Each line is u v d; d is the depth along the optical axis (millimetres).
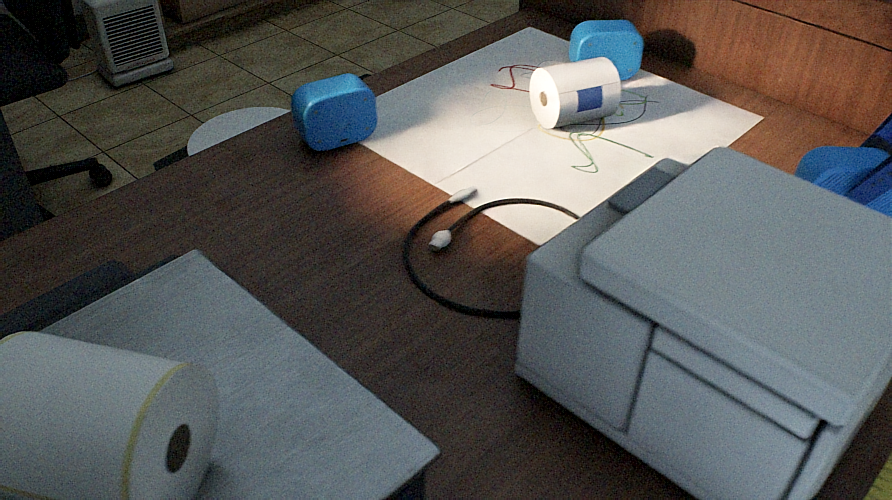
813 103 926
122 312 565
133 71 2616
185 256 614
